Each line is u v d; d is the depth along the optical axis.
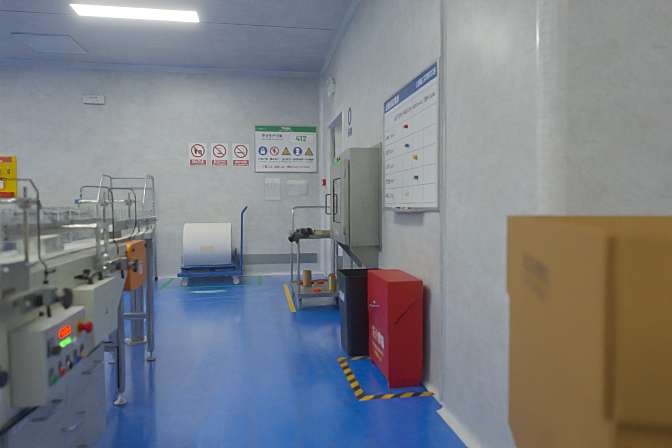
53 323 1.301
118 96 6.372
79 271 1.692
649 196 1.523
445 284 2.269
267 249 6.778
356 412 2.291
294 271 6.854
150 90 6.438
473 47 1.948
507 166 1.691
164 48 5.689
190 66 6.433
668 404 0.475
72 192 6.316
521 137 1.599
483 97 1.866
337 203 4.291
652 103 1.513
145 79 6.422
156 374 2.817
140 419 2.226
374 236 3.653
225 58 6.088
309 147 6.819
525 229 0.943
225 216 6.663
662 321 0.473
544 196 1.486
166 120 6.486
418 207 2.737
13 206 6.201
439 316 2.318
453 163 2.160
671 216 1.122
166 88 6.472
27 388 1.221
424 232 2.690
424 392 2.526
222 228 6.047
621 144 1.499
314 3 4.434
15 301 1.157
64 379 1.351
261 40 5.427
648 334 0.477
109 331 1.792
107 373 2.837
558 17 1.449
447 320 2.247
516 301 1.049
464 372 2.066
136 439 2.036
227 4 4.447
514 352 1.124
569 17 1.454
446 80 2.230
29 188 6.226
